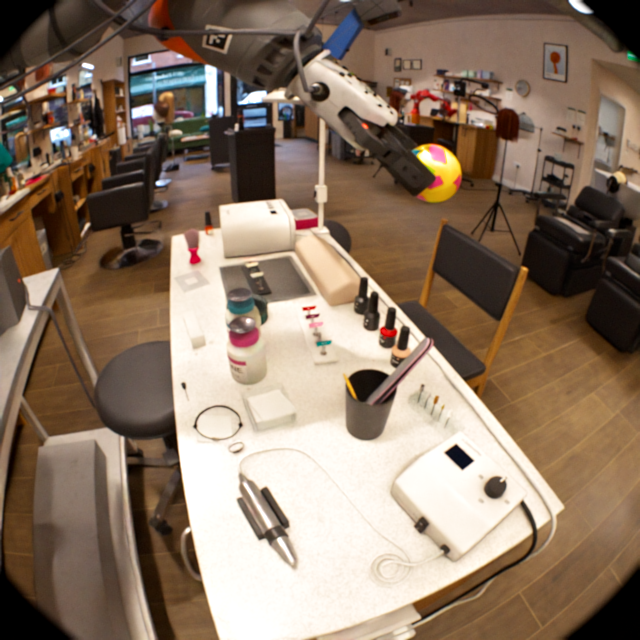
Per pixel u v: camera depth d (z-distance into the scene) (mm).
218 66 313
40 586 506
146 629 570
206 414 546
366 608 304
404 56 6822
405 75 7053
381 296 826
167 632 703
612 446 1234
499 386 1632
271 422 521
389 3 246
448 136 6247
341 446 504
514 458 459
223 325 739
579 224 2390
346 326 743
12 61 192
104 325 1993
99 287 2373
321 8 245
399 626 356
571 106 3546
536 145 4458
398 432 524
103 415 804
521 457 467
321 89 295
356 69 8070
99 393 845
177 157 6823
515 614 726
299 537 385
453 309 2187
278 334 718
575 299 2340
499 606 768
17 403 458
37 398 1451
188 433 512
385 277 2498
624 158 4009
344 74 289
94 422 1388
